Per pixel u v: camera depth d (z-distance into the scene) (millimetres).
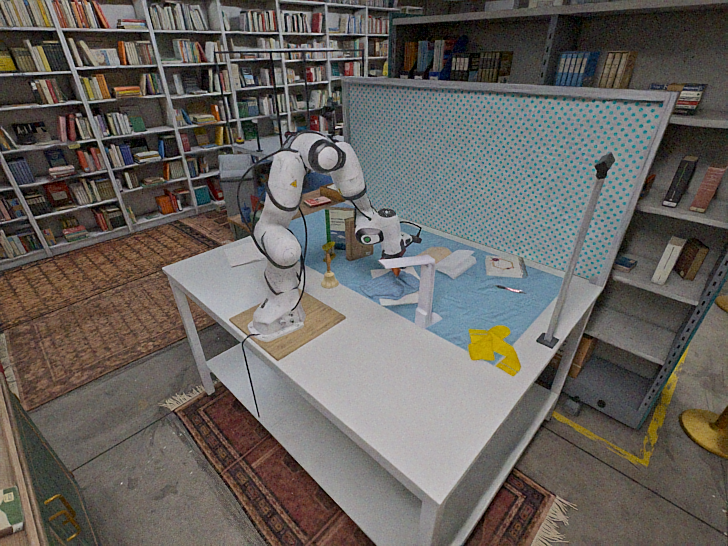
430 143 2008
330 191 3065
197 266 1860
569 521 1678
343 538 1628
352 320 1473
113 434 2091
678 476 1846
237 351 2311
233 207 4233
